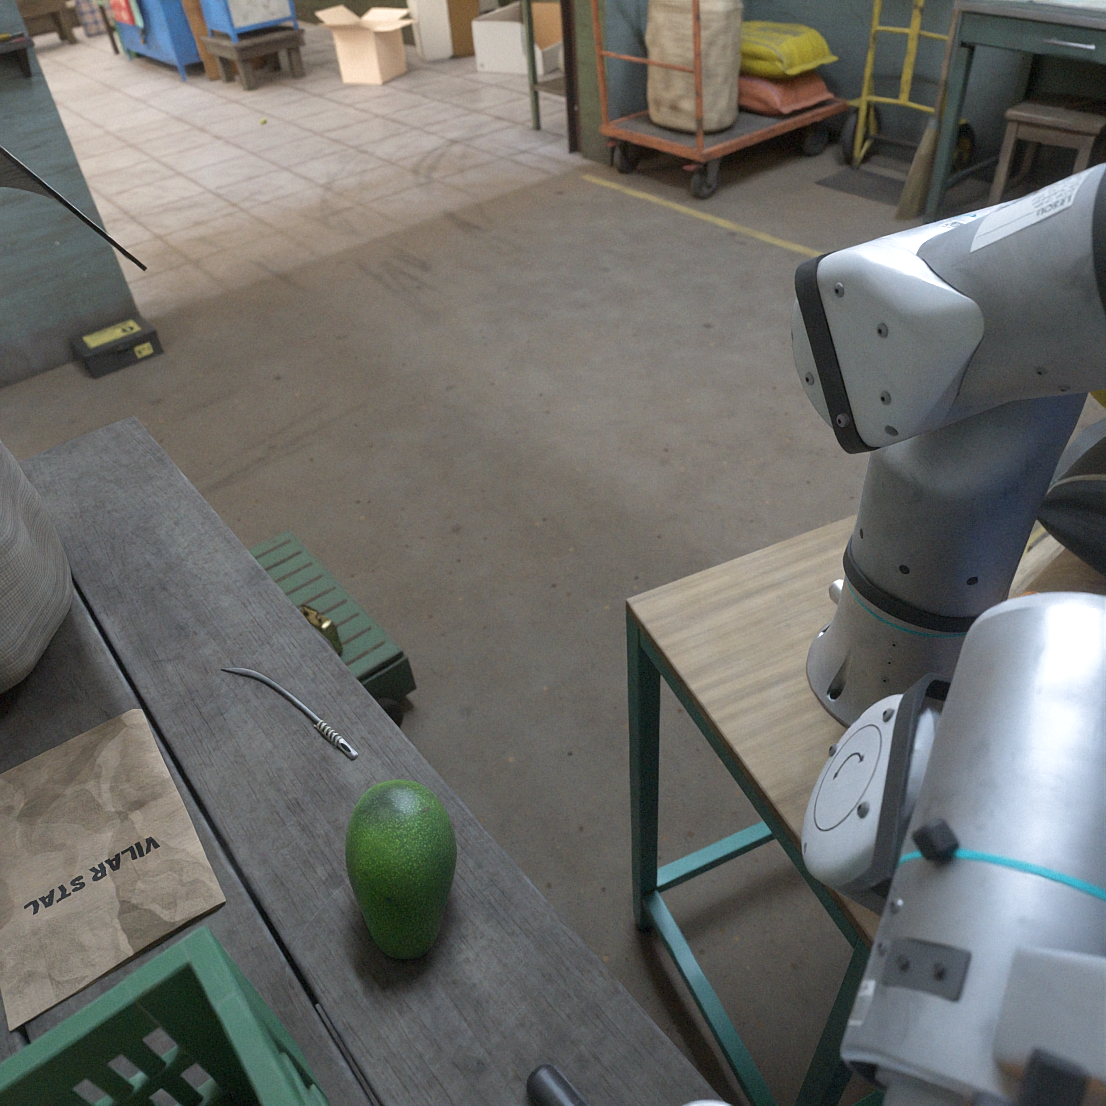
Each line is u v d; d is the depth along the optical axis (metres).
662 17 3.430
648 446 2.319
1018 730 0.308
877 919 0.624
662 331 2.787
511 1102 0.438
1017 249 0.399
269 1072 0.319
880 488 0.626
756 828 1.323
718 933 1.339
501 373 2.659
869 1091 1.159
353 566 2.041
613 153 3.982
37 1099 0.334
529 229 3.505
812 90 3.728
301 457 2.396
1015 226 0.405
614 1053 0.452
